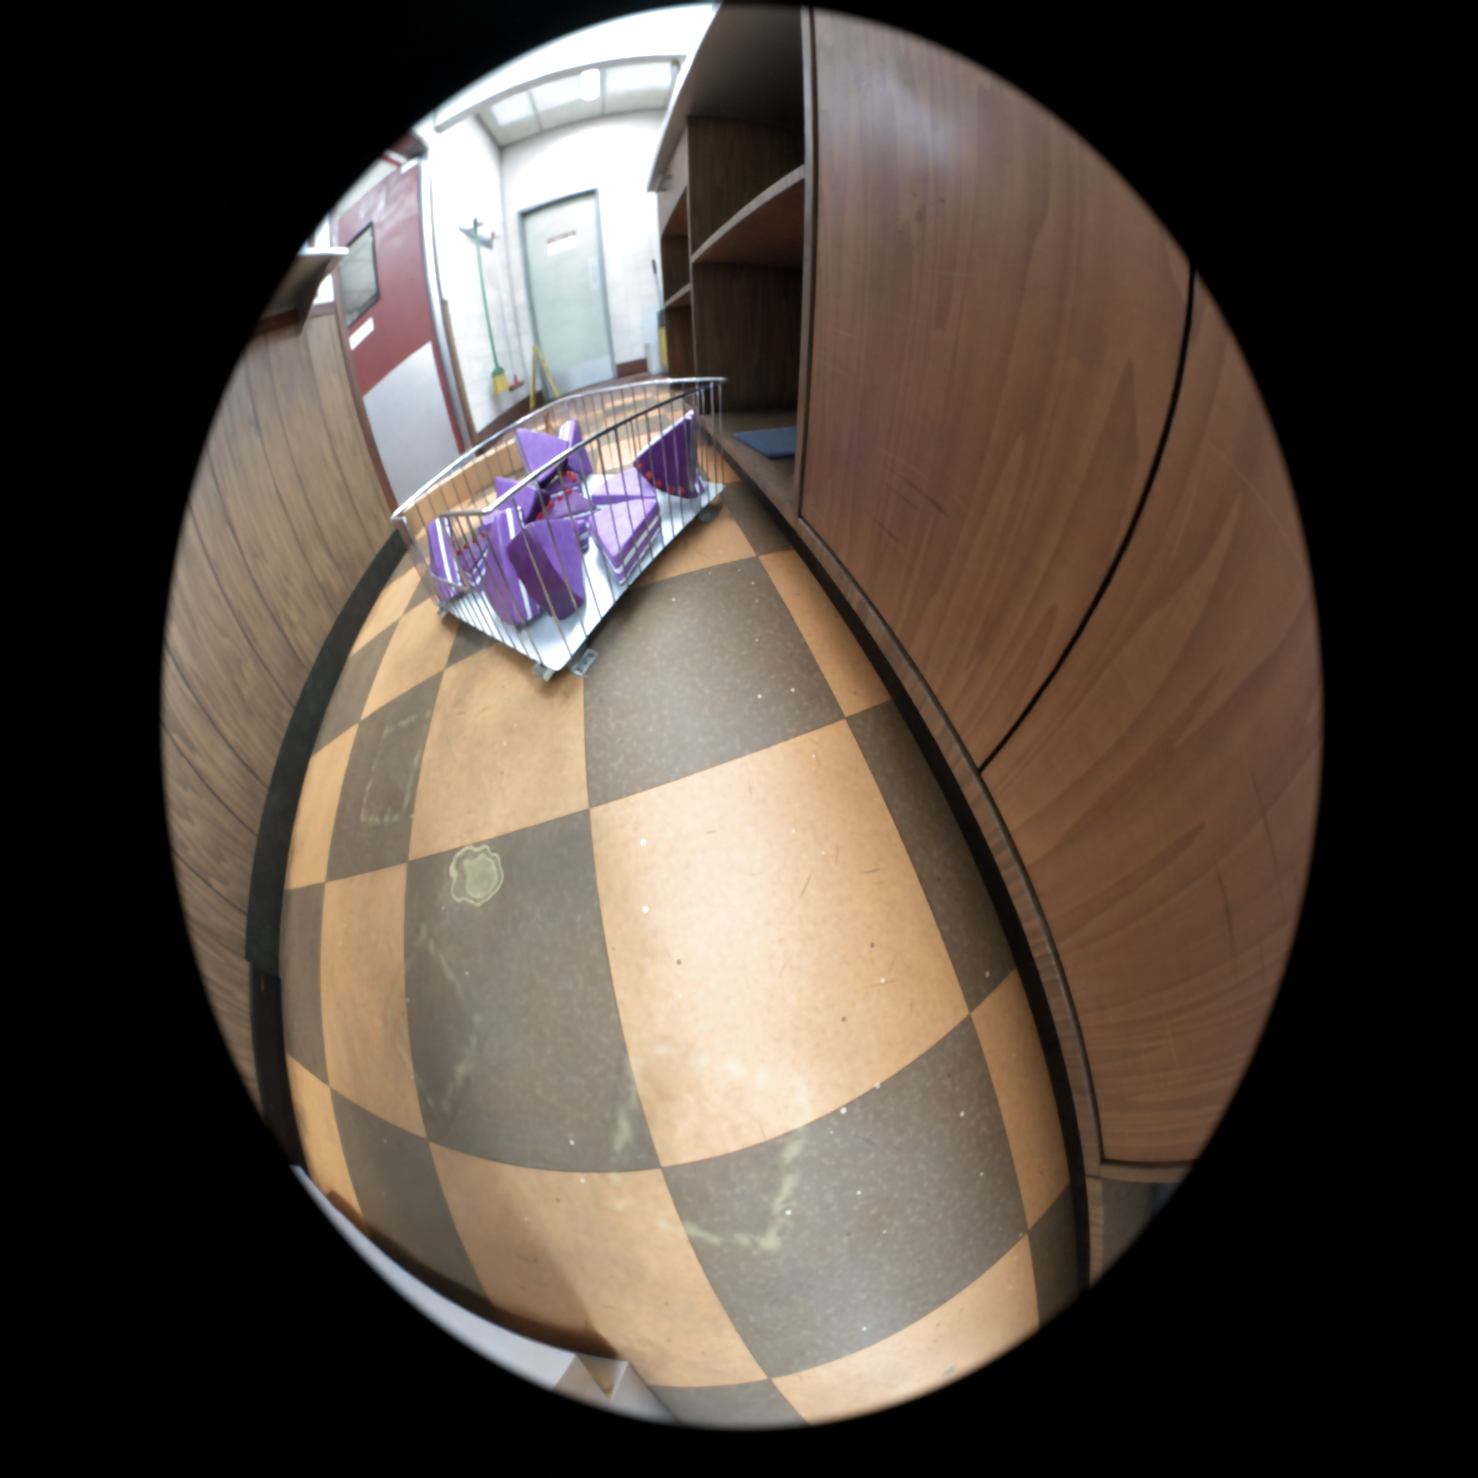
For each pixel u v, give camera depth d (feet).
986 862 0.879
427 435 3.507
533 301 5.596
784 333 2.125
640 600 1.636
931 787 1.095
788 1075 0.668
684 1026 0.743
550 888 0.926
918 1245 0.277
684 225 1.786
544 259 4.678
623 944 0.855
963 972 0.761
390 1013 0.551
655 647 1.458
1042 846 0.517
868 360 0.654
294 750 0.911
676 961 0.838
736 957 0.847
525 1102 0.553
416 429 3.269
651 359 7.400
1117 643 0.301
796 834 1.032
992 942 0.792
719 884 0.956
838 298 0.628
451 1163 0.319
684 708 1.286
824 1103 0.617
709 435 2.974
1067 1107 0.355
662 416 3.982
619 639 1.493
